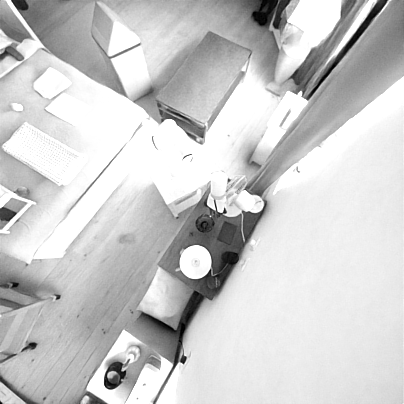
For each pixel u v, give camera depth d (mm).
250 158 2273
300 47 1942
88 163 1662
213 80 2128
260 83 2721
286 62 2210
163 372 1122
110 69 2218
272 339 454
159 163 1594
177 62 2727
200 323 1221
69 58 2622
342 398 254
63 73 1887
